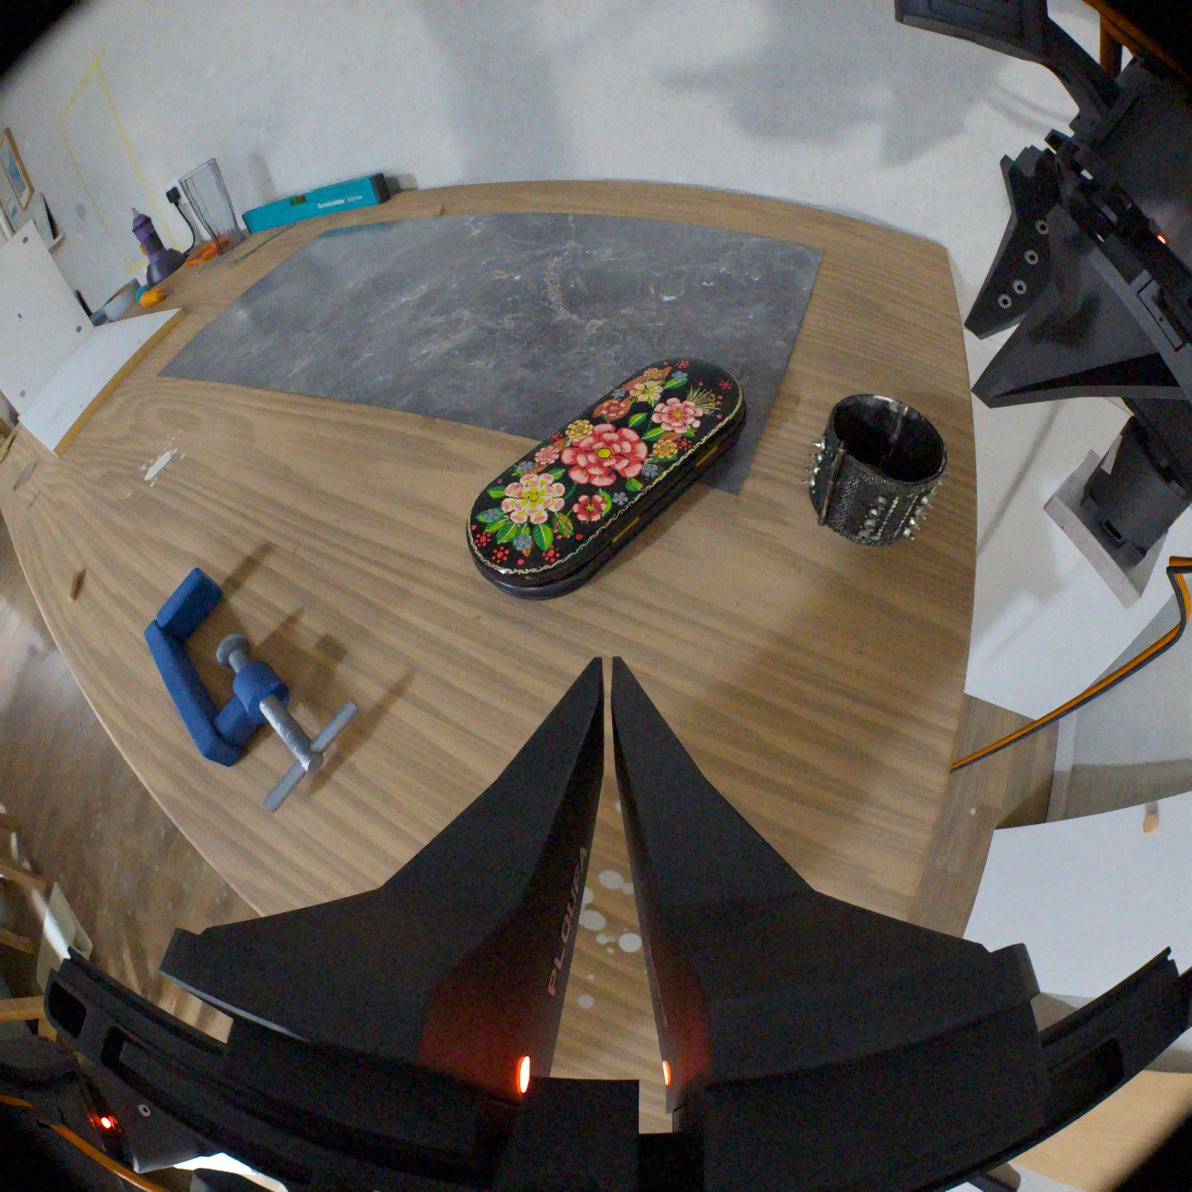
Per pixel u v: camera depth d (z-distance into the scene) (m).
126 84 0.378
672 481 0.233
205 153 0.609
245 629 0.253
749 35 0.304
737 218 0.434
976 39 0.056
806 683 0.208
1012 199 0.115
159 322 0.524
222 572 0.276
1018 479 0.580
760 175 0.461
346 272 0.469
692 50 0.344
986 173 0.314
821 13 0.246
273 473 0.312
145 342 0.498
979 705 0.891
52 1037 0.389
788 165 0.434
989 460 0.589
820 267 0.373
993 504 0.629
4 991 0.439
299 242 0.588
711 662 0.218
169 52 0.335
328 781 0.208
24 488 0.429
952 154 0.320
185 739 0.223
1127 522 0.184
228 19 0.303
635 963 0.163
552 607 0.239
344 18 0.348
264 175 0.659
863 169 0.395
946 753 0.184
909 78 0.269
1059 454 0.516
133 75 0.360
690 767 0.069
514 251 0.426
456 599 0.246
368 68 0.438
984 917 0.652
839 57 0.287
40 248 0.442
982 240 0.385
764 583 0.233
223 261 0.658
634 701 0.086
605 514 0.222
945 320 0.329
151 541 0.303
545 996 0.059
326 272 0.483
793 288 0.352
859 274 0.366
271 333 0.425
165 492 0.329
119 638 0.263
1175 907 0.269
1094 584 0.597
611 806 0.194
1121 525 0.189
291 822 0.199
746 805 0.188
